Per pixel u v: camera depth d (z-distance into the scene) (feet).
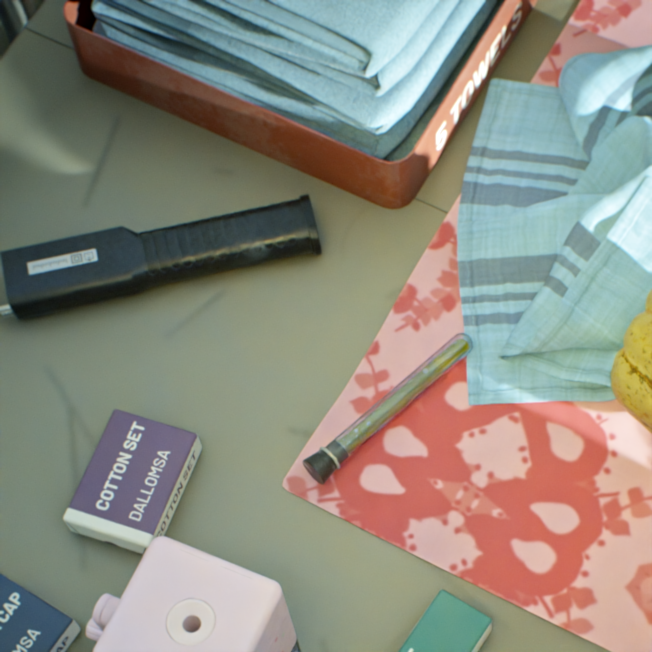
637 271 2.617
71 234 2.771
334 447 2.526
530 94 2.841
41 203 2.799
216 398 2.631
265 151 2.806
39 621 2.423
